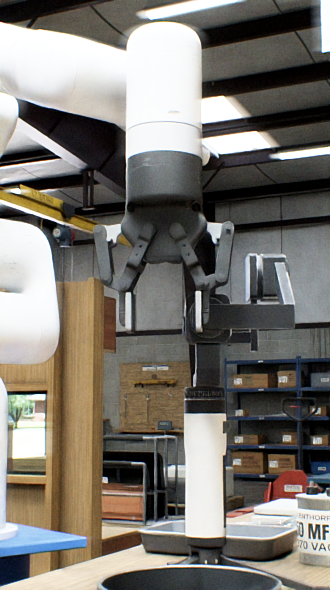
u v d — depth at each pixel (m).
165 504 7.486
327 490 1.097
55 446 4.779
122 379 15.576
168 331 15.319
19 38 1.057
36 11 9.390
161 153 0.832
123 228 0.853
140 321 15.769
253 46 10.156
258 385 13.905
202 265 14.829
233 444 13.982
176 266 15.607
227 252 0.839
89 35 10.059
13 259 1.185
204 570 0.587
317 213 14.573
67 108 0.895
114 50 0.907
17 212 16.800
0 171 14.602
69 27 9.887
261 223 14.814
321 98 11.483
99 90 0.885
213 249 15.131
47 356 1.193
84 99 0.884
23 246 1.194
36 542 1.066
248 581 0.570
